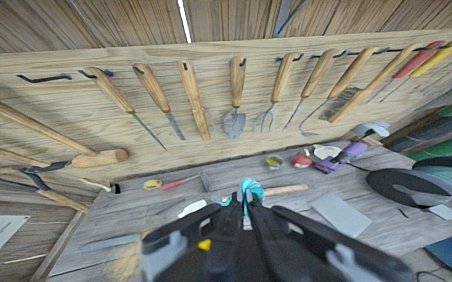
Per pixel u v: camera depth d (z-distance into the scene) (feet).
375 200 1.588
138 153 1.490
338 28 0.950
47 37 0.685
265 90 1.101
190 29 0.780
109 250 1.325
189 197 1.776
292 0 0.758
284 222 0.266
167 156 1.684
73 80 0.743
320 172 1.999
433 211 1.148
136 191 1.911
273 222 0.217
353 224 1.374
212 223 0.296
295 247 0.177
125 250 1.317
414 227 1.333
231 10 0.747
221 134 1.519
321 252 0.197
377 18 0.949
